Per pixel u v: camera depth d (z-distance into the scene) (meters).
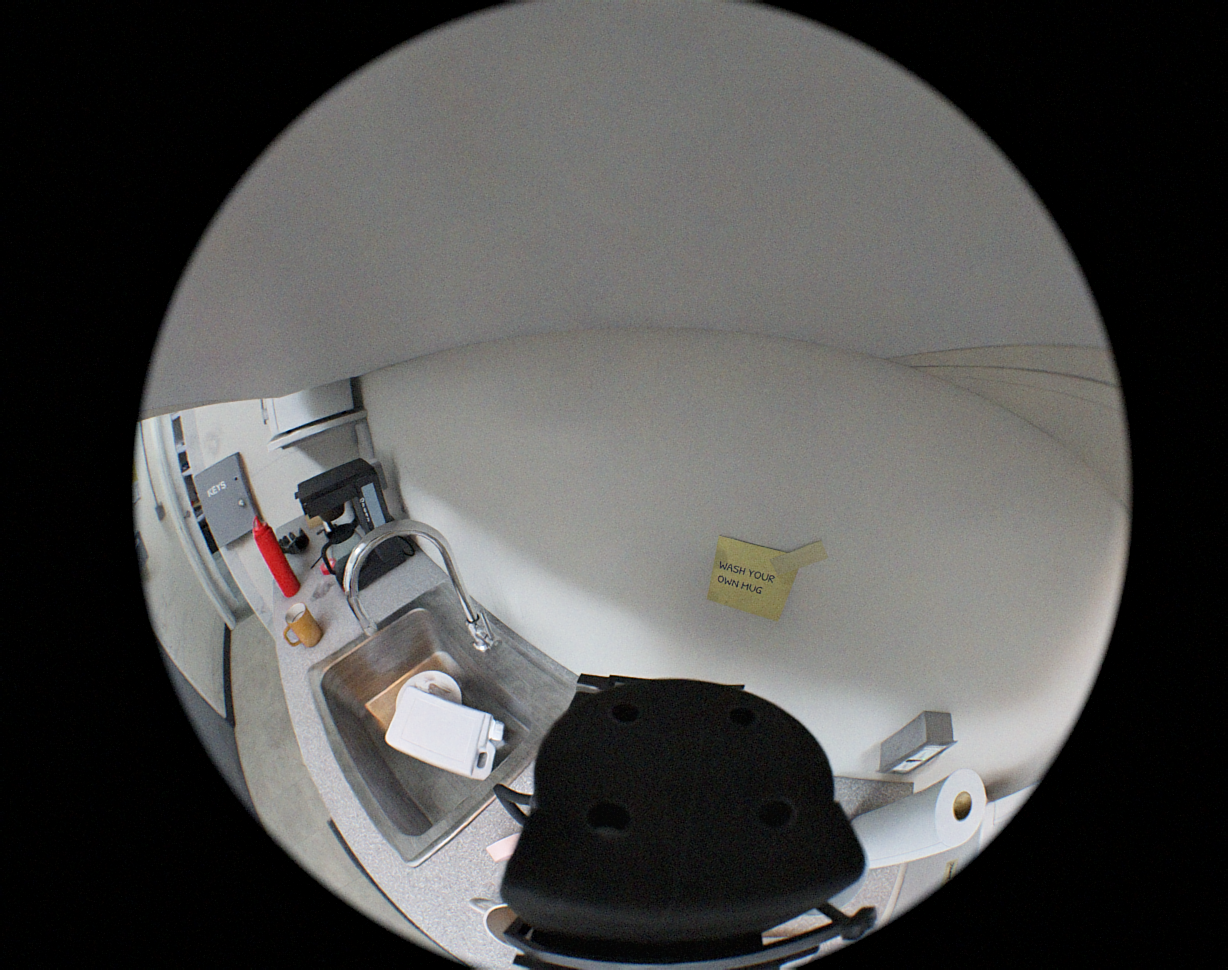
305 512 0.426
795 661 0.250
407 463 0.622
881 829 0.105
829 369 0.158
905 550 0.163
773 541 0.223
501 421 0.346
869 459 0.163
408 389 0.487
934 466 0.135
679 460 0.242
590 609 0.393
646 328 0.213
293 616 0.364
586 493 0.312
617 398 0.251
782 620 0.243
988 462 0.105
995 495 0.105
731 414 0.206
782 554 0.220
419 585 0.672
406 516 0.811
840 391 0.160
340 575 0.577
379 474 0.816
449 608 0.619
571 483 0.318
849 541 0.188
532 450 0.333
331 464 0.993
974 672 0.127
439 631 0.607
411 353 0.288
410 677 0.552
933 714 0.158
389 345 0.163
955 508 0.131
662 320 0.158
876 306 0.050
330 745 0.203
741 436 0.208
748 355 0.184
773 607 0.240
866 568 0.186
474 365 0.339
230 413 0.393
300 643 0.349
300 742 0.161
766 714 0.053
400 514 0.863
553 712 0.430
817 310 0.074
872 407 0.151
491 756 0.406
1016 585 0.095
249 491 0.552
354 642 0.443
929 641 0.162
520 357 0.292
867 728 0.222
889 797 0.183
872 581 0.185
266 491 0.656
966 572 0.132
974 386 0.079
